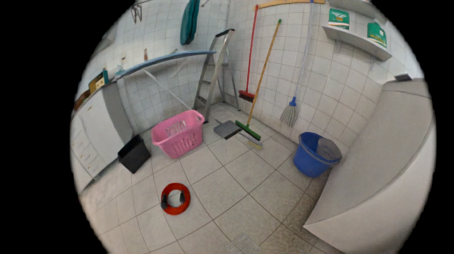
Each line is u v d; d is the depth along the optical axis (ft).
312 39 1.563
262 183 2.384
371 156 0.848
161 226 1.144
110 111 1.016
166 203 1.456
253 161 2.862
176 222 1.352
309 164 2.358
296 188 2.319
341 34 0.802
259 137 3.409
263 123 4.389
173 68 2.936
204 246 1.143
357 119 1.761
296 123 3.281
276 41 2.257
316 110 2.586
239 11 2.062
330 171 2.745
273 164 2.844
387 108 0.637
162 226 1.155
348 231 0.698
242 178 2.438
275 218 1.760
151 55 1.803
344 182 1.316
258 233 1.506
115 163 1.625
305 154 2.364
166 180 2.008
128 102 2.042
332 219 0.904
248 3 1.592
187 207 1.664
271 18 1.758
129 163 1.576
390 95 0.529
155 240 0.821
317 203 1.834
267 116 4.089
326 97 2.201
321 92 2.242
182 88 3.828
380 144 0.703
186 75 3.588
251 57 3.217
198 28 2.328
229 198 2.023
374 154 0.785
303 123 3.087
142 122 3.025
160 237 0.939
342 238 0.791
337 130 2.325
